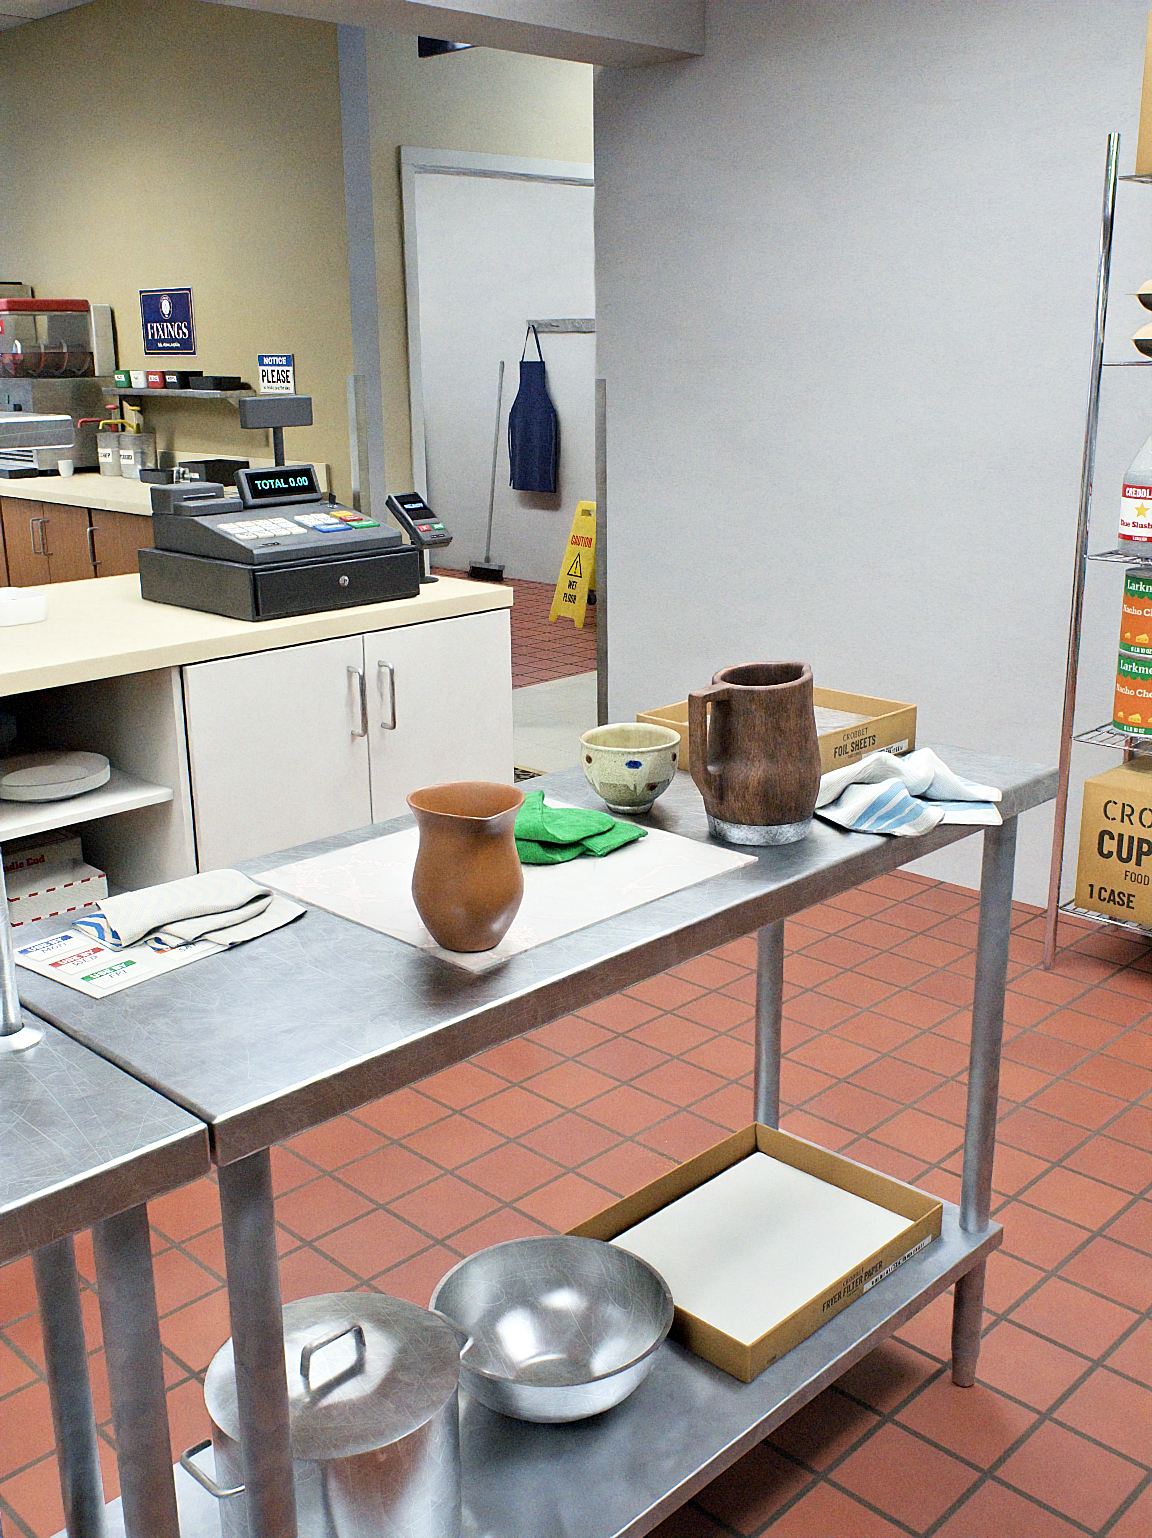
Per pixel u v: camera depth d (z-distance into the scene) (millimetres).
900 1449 2004
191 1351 2216
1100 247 3072
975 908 3879
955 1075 3009
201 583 2955
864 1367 2163
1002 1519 1884
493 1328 1812
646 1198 2083
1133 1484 1938
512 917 1327
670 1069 3048
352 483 5544
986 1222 2046
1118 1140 2760
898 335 3837
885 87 3724
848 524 4058
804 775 1589
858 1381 2135
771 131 3980
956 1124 2823
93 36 6158
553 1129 2823
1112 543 3550
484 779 3274
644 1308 1791
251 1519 1217
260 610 2848
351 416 5469
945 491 3832
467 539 9516
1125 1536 1855
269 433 5851
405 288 5492
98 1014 1226
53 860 2982
